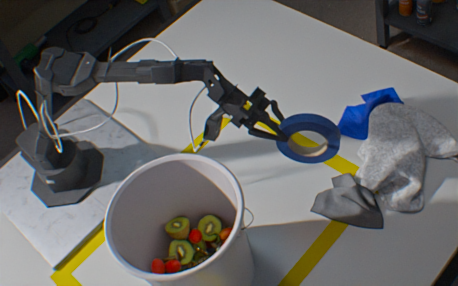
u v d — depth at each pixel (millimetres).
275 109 1190
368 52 1661
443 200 1321
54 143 1385
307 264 1255
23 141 1495
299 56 1681
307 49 1696
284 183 1402
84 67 1160
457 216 1290
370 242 1274
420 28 2484
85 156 1465
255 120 1121
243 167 1446
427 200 1327
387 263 1236
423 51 2673
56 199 1412
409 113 1462
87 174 1454
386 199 1328
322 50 1687
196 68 1130
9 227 1395
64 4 2875
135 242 1163
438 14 2531
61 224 1371
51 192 1428
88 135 1555
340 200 1343
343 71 1623
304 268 1250
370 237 1282
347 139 1468
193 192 1232
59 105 2715
